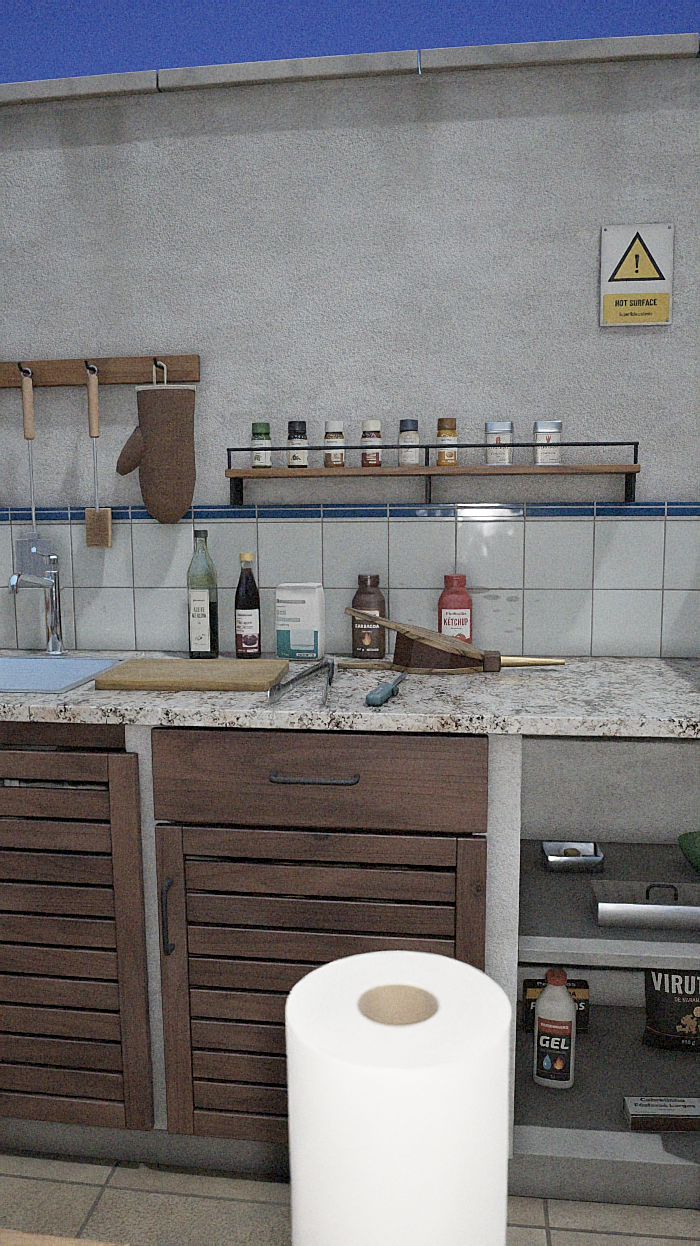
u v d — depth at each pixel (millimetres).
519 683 1762
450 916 1562
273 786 1569
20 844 1654
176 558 2161
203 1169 1731
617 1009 2111
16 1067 1716
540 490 2051
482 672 1882
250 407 2114
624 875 1889
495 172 1977
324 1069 421
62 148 2096
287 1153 1703
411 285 2032
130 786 1605
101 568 2189
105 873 1638
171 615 2181
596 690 1689
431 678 1822
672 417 1993
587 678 1806
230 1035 1647
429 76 1970
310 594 2021
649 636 2038
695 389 1979
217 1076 1661
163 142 2064
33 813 1643
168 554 2163
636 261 1957
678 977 1932
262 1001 1629
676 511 1992
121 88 2036
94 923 1654
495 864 1557
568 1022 1799
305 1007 459
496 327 2019
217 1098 1667
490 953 1579
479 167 1980
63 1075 1704
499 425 1969
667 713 1498
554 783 2080
